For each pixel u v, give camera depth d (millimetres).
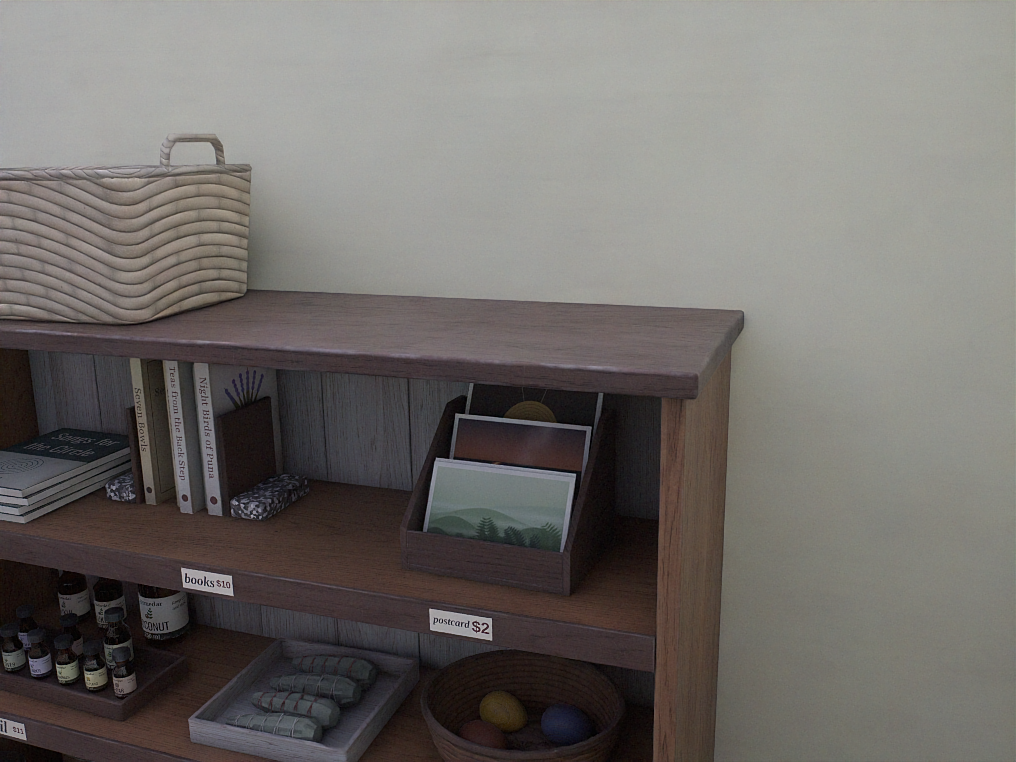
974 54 884
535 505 940
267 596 950
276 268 1195
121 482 1162
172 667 1197
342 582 937
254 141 1165
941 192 921
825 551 1040
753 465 1045
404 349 834
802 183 962
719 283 1013
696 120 983
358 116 1110
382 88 1092
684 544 803
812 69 935
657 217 1020
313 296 1139
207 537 1050
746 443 1043
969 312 936
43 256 969
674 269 1026
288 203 1168
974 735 1030
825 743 1091
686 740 899
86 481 1176
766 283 997
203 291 1061
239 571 955
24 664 1225
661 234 1022
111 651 1207
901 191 933
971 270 927
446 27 1050
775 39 940
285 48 1122
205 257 1056
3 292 1000
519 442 996
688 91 979
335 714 1086
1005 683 1006
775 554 1060
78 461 1173
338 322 967
